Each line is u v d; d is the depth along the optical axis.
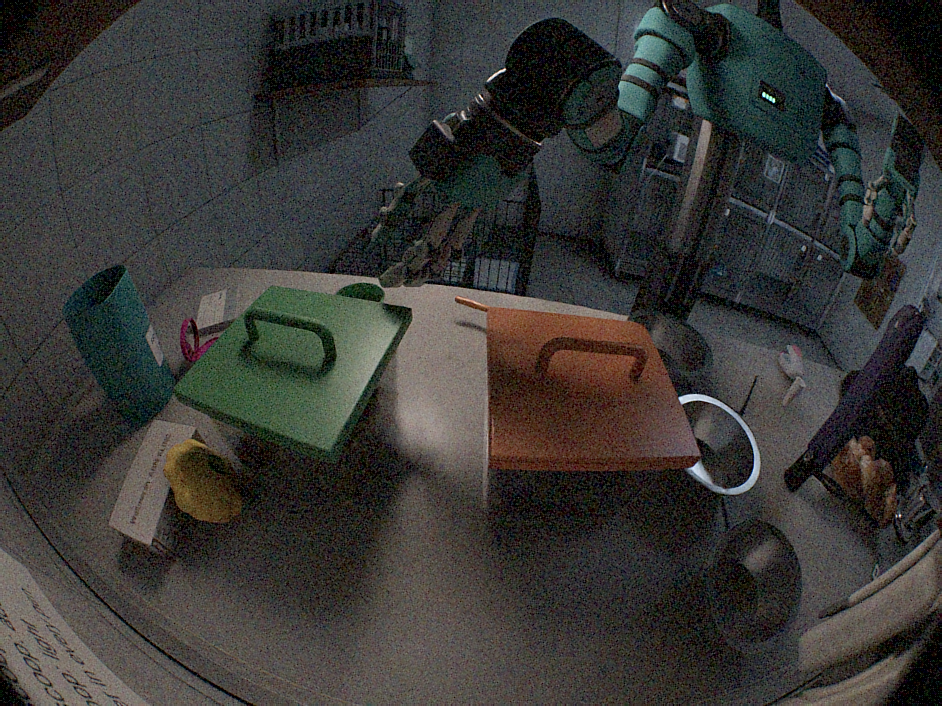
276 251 1.065
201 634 0.199
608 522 0.319
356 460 0.320
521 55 0.180
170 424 0.310
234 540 0.276
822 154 1.376
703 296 2.549
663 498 0.336
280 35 0.640
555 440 0.233
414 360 0.472
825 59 0.787
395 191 0.313
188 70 0.442
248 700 0.128
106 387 0.299
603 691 0.194
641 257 2.453
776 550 0.231
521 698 0.196
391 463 0.360
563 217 2.955
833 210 1.534
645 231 2.842
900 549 0.174
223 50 0.506
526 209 2.889
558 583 0.275
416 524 0.314
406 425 0.397
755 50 0.282
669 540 0.299
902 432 0.275
